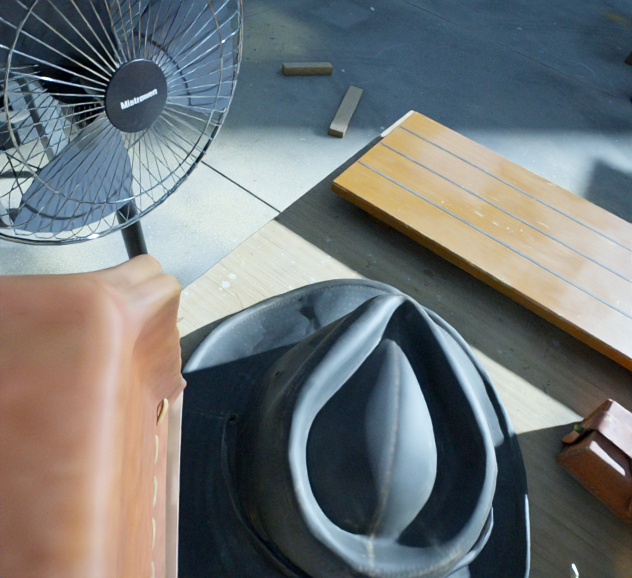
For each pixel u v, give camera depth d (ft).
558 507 1.251
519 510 1.174
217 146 5.792
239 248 1.640
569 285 1.636
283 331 1.394
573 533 1.214
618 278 1.708
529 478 1.289
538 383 1.498
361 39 8.552
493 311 1.660
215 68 1.886
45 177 1.474
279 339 1.365
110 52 1.411
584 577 1.149
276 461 0.824
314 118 6.580
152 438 0.171
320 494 0.842
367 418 0.870
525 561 1.085
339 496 0.831
